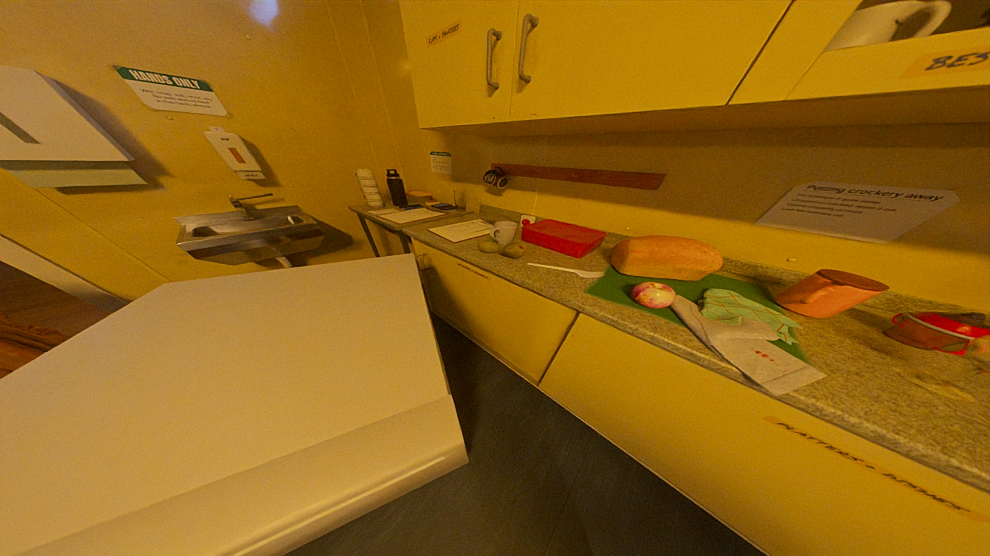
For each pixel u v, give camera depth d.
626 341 0.497
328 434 0.261
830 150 0.453
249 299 0.485
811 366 0.346
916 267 0.458
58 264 0.821
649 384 0.519
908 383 0.329
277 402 0.291
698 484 0.590
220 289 0.515
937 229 0.423
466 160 1.126
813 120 0.388
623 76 0.371
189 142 0.891
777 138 0.487
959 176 0.386
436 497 0.684
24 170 0.674
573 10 0.369
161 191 0.902
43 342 0.651
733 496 0.530
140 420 0.267
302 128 1.105
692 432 0.510
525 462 0.771
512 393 0.994
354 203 1.461
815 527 0.431
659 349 0.452
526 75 0.465
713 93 0.319
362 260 0.678
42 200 0.743
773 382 0.317
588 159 0.756
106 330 0.392
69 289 0.856
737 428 0.430
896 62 0.232
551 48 0.414
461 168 1.180
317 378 0.324
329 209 1.373
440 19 0.522
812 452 0.364
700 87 0.324
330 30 1.009
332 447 0.250
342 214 1.442
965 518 0.285
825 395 0.307
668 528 0.643
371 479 0.227
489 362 1.139
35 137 0.638
